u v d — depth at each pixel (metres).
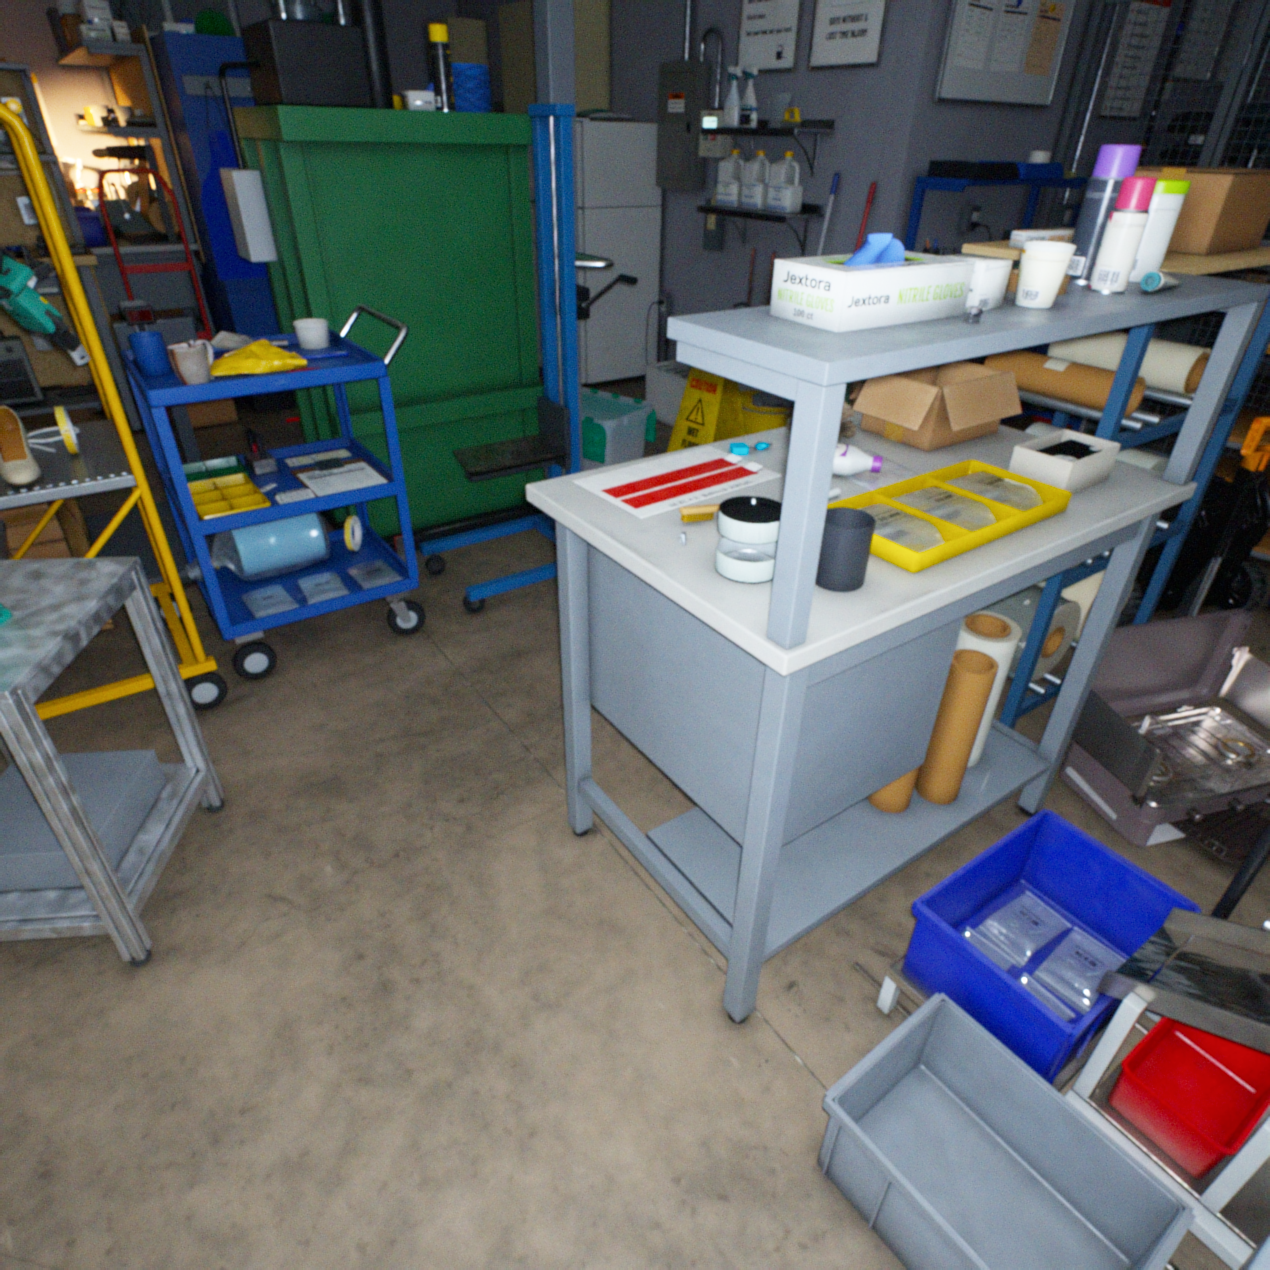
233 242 4.237
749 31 4.137
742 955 1.421
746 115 4.111
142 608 1.664
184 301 4.716
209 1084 1.424
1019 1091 1.295
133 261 4.493
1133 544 1.613
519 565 3.154
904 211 3.794
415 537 3.223
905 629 1.231
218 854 1.873
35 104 3.886
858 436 1.762
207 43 3.874
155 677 1.757
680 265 5.121
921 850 1.678
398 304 2.842
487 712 2.352
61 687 2.414
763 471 1.557
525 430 3.360
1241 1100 1.315
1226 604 2.961
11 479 1.866
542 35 2.601
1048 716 2.390
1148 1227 1.171
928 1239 1.135
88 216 4.260
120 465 2.017
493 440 3.304
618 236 4.980
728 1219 1.262
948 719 1.680
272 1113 1.384
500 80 6.188
